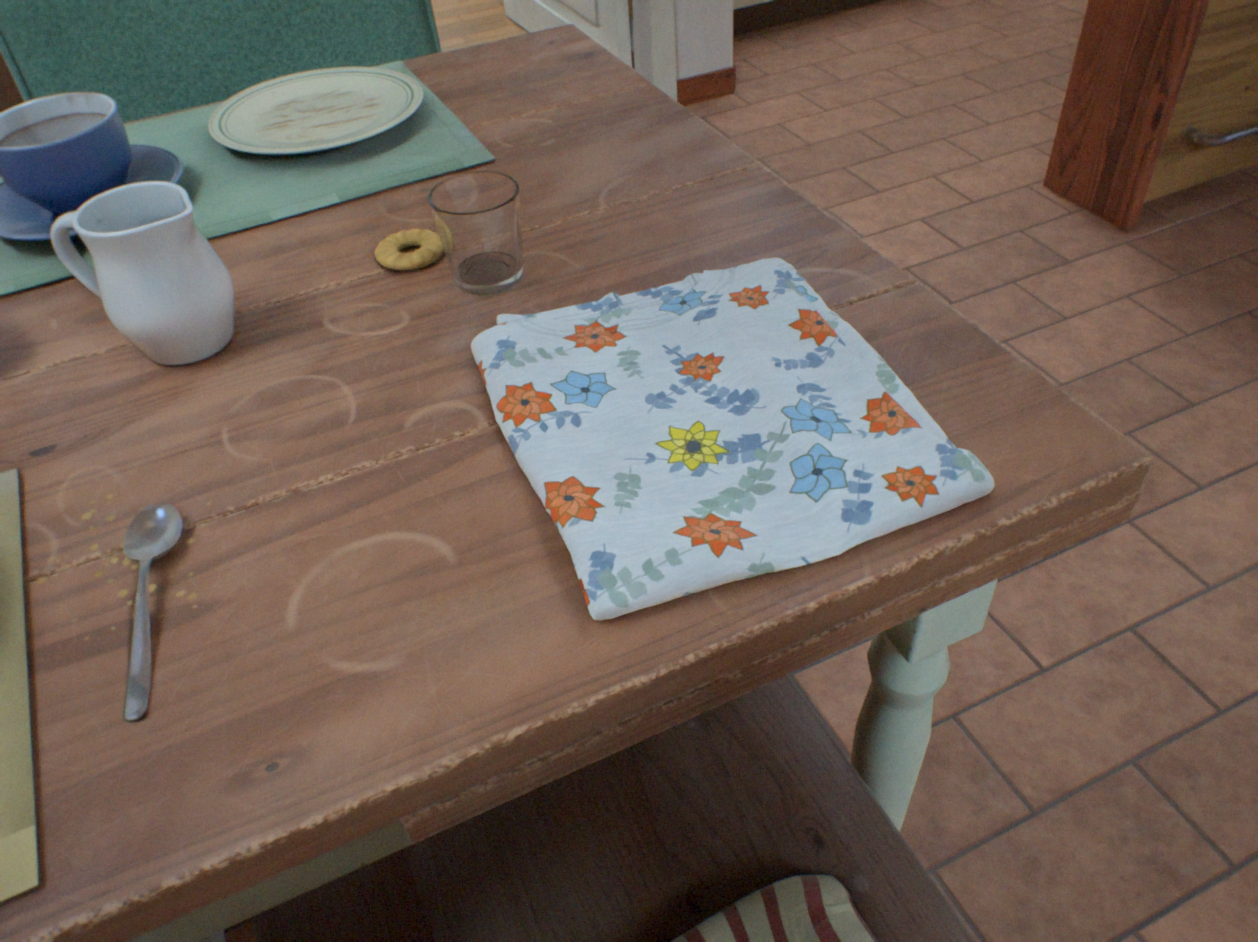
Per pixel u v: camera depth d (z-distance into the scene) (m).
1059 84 2.641
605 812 0.693
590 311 0.629
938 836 1.130
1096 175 2.088
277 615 0.463
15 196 0.774
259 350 0.628
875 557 0.467
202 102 1.006
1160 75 1.870
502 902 0.651
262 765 0.404
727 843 0.671
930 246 2.076
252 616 0.464
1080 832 1.123
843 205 2.230
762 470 0.505
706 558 0.450
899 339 0.593
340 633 0.453
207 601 0.473
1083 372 1.735
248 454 0.552
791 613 0.446
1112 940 1.037
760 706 0.749
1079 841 1.115
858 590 0.456
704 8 2.552
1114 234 2.065
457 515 0.505
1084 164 2.108
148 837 0.384
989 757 1.201
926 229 2.129
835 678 1.297
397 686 0.429
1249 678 1.257
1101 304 1.885
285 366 0.613
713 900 0.643
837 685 1.288
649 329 0.611
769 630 0.443
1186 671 1.271
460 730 0.411
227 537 0.504
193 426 0.574
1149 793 1.152
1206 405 1.649
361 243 0.722
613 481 0.500
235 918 0.492
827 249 0.675
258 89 0.905
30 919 0.363
